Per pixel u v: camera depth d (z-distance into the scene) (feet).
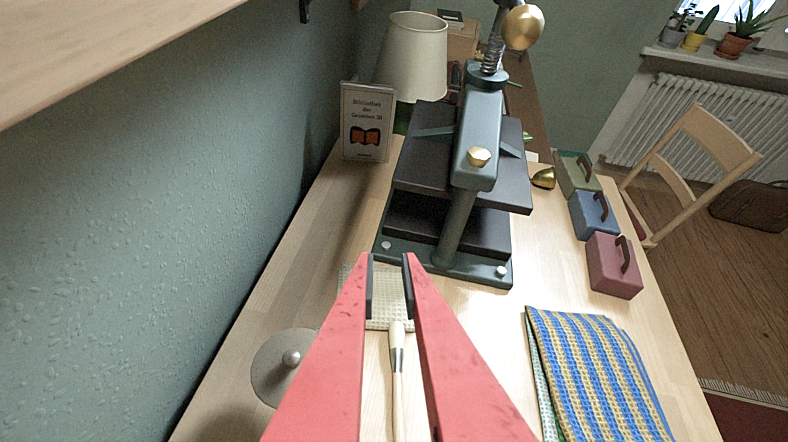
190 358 1.579
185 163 1.269
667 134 4.605
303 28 2.022
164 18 0.232
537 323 1.827
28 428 0.894
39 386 0.899
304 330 1.463
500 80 1.783
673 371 1.810
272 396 1.273
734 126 6.791
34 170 0.780
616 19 5.896
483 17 6.246
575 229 2.452
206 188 1.426
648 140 7.254
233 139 1.546
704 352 5.209
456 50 5.453
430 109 2.432
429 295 0.350
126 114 0.983
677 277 6.195
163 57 1.068
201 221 1.441
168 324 1.370
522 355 1.783
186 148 1.257
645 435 1.488
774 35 6.112
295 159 2.337
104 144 0.935
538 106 4.824
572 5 5.878
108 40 0.197
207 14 0.271
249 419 1.459
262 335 1.712
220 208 1.561
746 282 6.288
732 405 4.672
